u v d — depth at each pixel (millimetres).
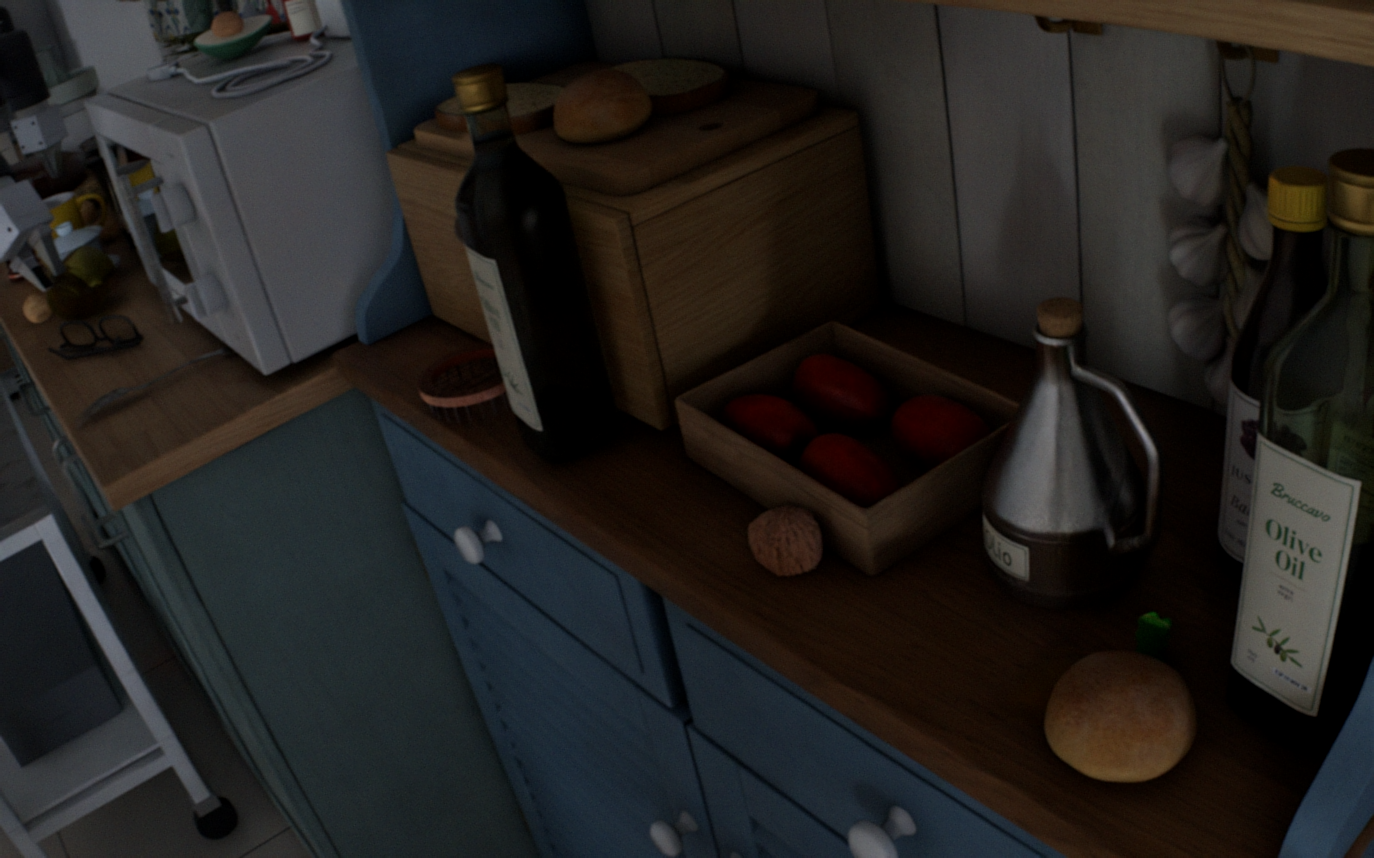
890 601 681
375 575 1277
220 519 1139
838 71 915
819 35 913
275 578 1199
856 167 914
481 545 978
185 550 1124
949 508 719
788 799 797
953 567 696
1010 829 589
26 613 1846
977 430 736
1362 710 457
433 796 1426
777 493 756
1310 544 466
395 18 1023
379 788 1369
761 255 880
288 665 1240
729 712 794
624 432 895
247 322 1109
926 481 697
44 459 3075
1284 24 385
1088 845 517
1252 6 392
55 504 2359
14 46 1781
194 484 1110
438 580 1238
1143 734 513
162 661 2206
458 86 748
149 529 1095
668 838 945
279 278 1115
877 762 663
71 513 2782
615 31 1122
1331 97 602
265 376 1175
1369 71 575
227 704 1475
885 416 809
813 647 661
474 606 1177
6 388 3450
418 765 1396
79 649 1734
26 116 1845
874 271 964
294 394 1140
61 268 1305
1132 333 808
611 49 1142
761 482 768
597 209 809
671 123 889
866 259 954
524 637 1110
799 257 906
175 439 1093
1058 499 615
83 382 1263
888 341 941
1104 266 800
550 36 1129
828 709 686
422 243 1070
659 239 816
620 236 794
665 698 881
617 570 837
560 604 959
